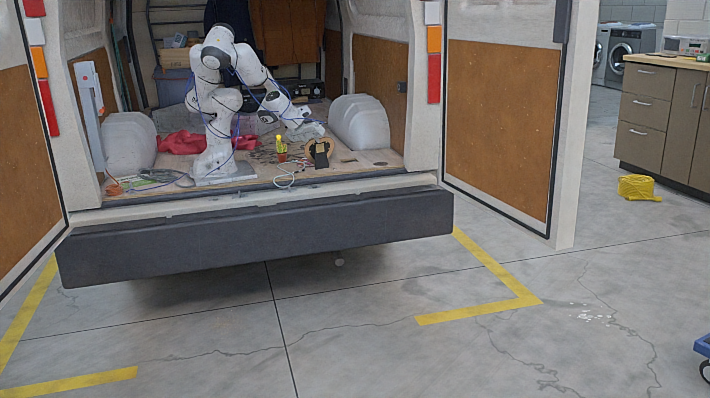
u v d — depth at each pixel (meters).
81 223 2.239
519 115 1.858
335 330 2.444
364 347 2.318
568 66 1.619
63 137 2.179
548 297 2.640
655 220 3.458
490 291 2.713
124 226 2.213
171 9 4.231
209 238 2.291
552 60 1.671
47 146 1.969
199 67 2.277
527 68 1.783
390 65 2.886
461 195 2.299
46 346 2.410
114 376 2.196
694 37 3.898
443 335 2.378
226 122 2.501
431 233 2.553
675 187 3.958
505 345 2.295
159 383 2.146
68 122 2.166
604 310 2.516
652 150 4.036
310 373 2.170
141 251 2.236
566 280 2.788
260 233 2.341
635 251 3.064
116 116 2.924
